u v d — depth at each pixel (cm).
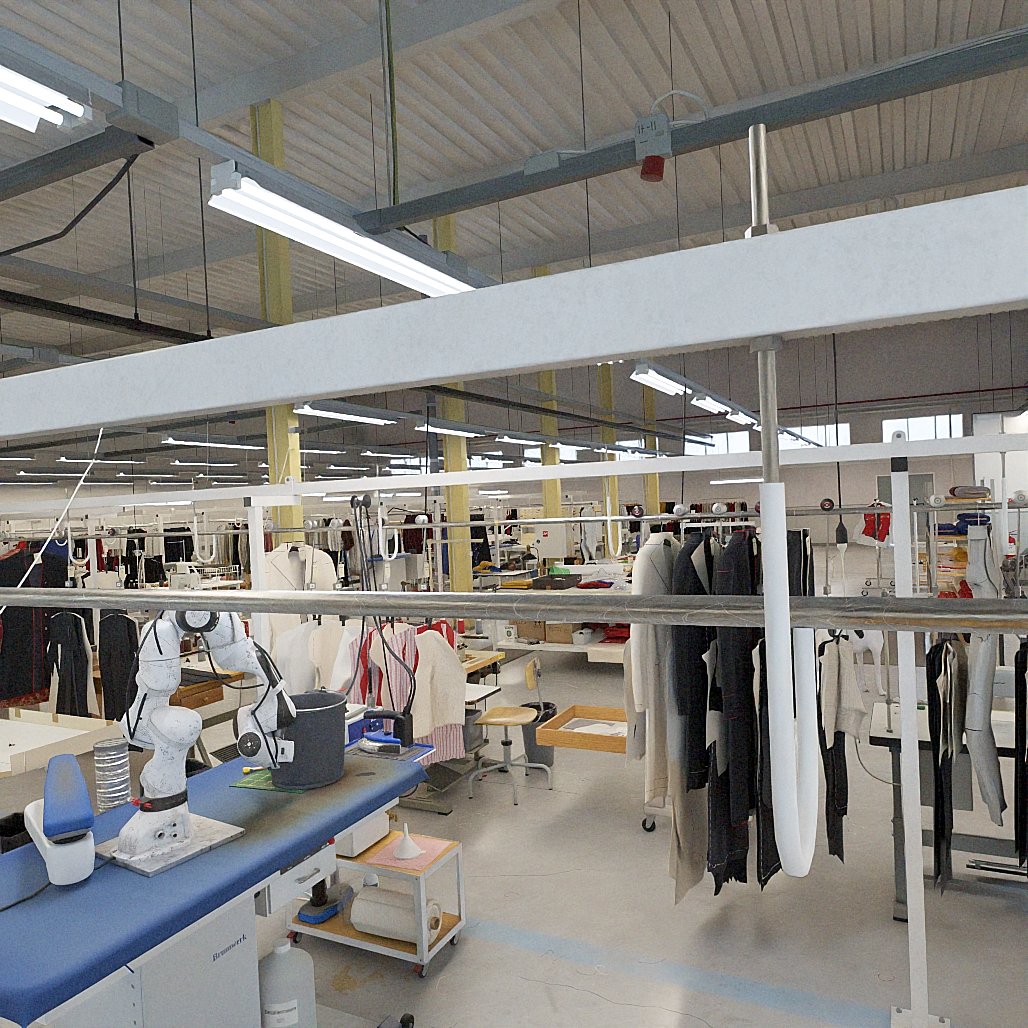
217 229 1300.4
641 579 316.5
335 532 1495.8
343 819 242.5
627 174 1155.9
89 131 965.1
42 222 1247.6
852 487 2433.1
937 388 2319.1
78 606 98.6
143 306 685.8
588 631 846.5
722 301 48.3
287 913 334.2
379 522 388.3
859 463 2416.1
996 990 283.0
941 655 282.9
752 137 48.2
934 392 2323.0
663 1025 272.8
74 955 170.7
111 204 1190.5
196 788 272.9
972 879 352.3
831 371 2447.2
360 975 310.4
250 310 1781.2
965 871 370.3
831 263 45.4
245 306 1793.1
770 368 48.2
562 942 326.9
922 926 260.4
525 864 398.7
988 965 297.8
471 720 523.9
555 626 845.9
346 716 321.3
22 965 168.1
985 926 323.9
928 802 327.5
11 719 397.3
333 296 1674.1
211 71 837.2
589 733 422.4
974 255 42.2
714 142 244.8
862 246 44.7
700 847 339.1
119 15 642.2
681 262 49.3
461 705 400.1
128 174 644.7
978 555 271.4
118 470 1723.5
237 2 737.3
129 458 1348.4
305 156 1052.3
